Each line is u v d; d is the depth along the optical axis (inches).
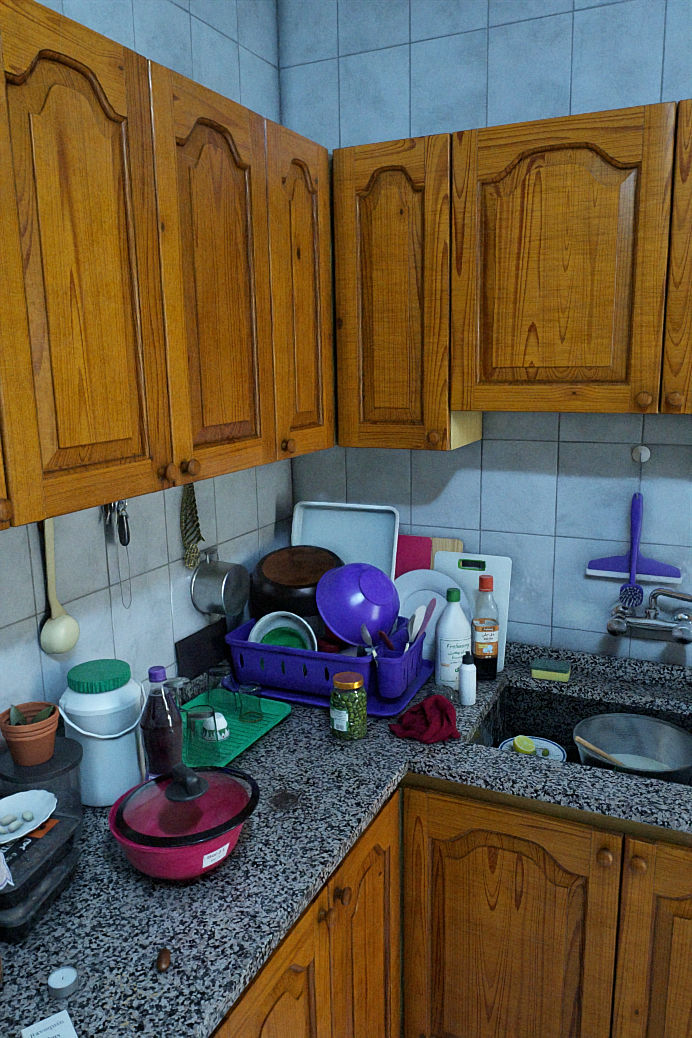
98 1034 38.85
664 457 74.83
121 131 47.46
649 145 60.16
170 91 50.80
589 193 62.69
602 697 77.90
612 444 76.65
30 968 43.19
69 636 59.34
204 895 48.92
